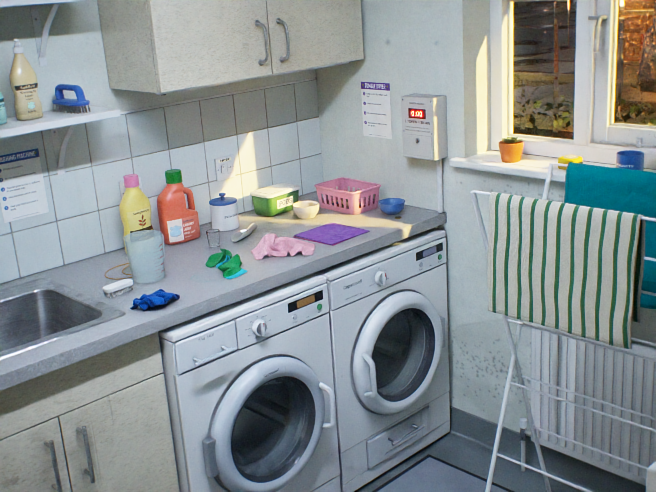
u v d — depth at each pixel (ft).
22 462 7.260
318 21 9.999
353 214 10.597
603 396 9.215
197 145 10.362
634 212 7.970
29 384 7.176
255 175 11.063
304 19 9.848
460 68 9.736
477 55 9.835
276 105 11.097
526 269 7.466
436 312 10.321
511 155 9.562
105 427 7.767
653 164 8.887
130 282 8.473
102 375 7.648
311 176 11.743
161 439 8.227
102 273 9.082
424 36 9.991
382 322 9.648
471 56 9.763
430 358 10.462
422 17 9.941
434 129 9.934
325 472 9.669
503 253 7.587
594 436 9.436
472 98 9.913
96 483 7.808
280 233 10.048
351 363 9.685
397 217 10.333
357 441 9.959
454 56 9.753
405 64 10.308
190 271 8.956
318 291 9.058
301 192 11.668
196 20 8.857
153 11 8.498
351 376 9.725
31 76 8.367
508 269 7.601
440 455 10.803
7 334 8.545
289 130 11.324
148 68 8.766
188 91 10.152
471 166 9.794
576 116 9.386
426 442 10.913
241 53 9.323
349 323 9.503
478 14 9.715
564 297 7.265
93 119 8.582
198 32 8.899
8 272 9.007
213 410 8.370
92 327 7.666
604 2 8.898
